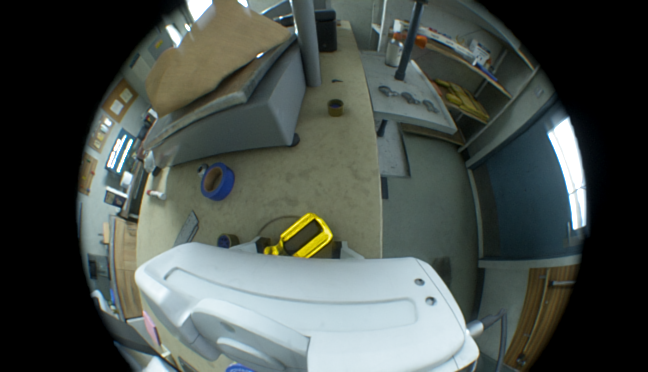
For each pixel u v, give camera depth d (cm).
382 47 46.5
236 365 9.4
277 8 14.8
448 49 37.4
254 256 8.8
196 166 18.8
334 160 17.4
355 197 16.2
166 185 18.6
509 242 64.6
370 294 6.1
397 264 8.4
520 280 40.6
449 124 36.0
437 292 5.5
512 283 48.1
